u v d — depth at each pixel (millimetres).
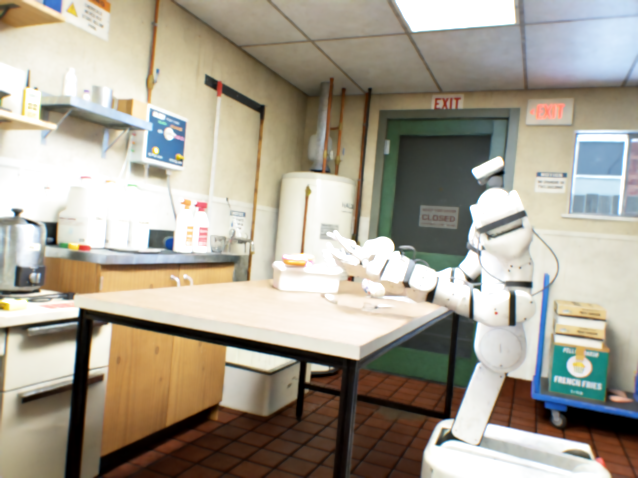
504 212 1464
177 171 2929
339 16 2753
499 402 3556
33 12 1812
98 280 1906
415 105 4030
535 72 3333
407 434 2798
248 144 3599
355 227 4134
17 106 1896
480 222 1485
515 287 1468
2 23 1932
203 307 1427
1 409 1440
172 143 2692
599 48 2861
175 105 2864
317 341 1136
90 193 2101
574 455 1854
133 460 2210
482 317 1484
